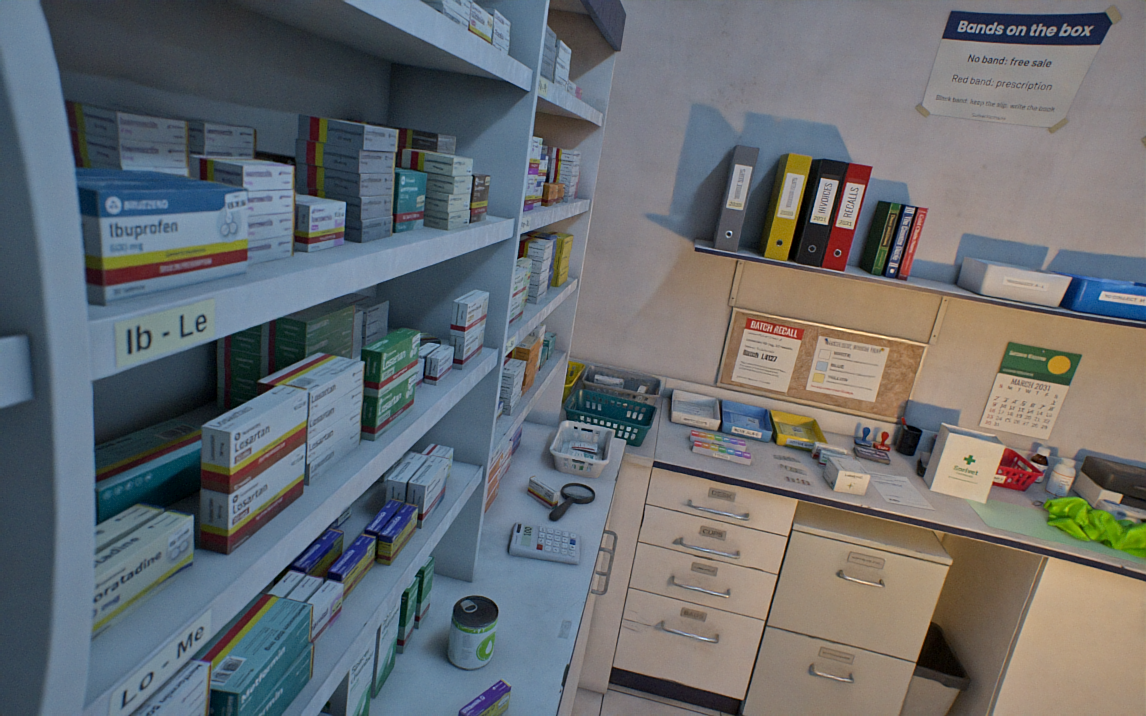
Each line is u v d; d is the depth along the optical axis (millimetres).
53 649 344
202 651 601
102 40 564
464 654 1040
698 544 2094
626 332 2555
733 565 2093
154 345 364
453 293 1112
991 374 2384
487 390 1148
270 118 774
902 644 2079
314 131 626
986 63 2143
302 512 587
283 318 712
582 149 1788
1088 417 2372
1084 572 1925
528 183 1206
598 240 2482
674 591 2150
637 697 2303
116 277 361
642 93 2328
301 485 607
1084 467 2308
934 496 2101
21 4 274
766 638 2149
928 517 1950
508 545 1386
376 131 640
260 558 516
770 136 2298
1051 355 2332
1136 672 1975
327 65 866
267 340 721
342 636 753
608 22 1465
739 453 2107
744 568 2090
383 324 964
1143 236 2209
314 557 807
